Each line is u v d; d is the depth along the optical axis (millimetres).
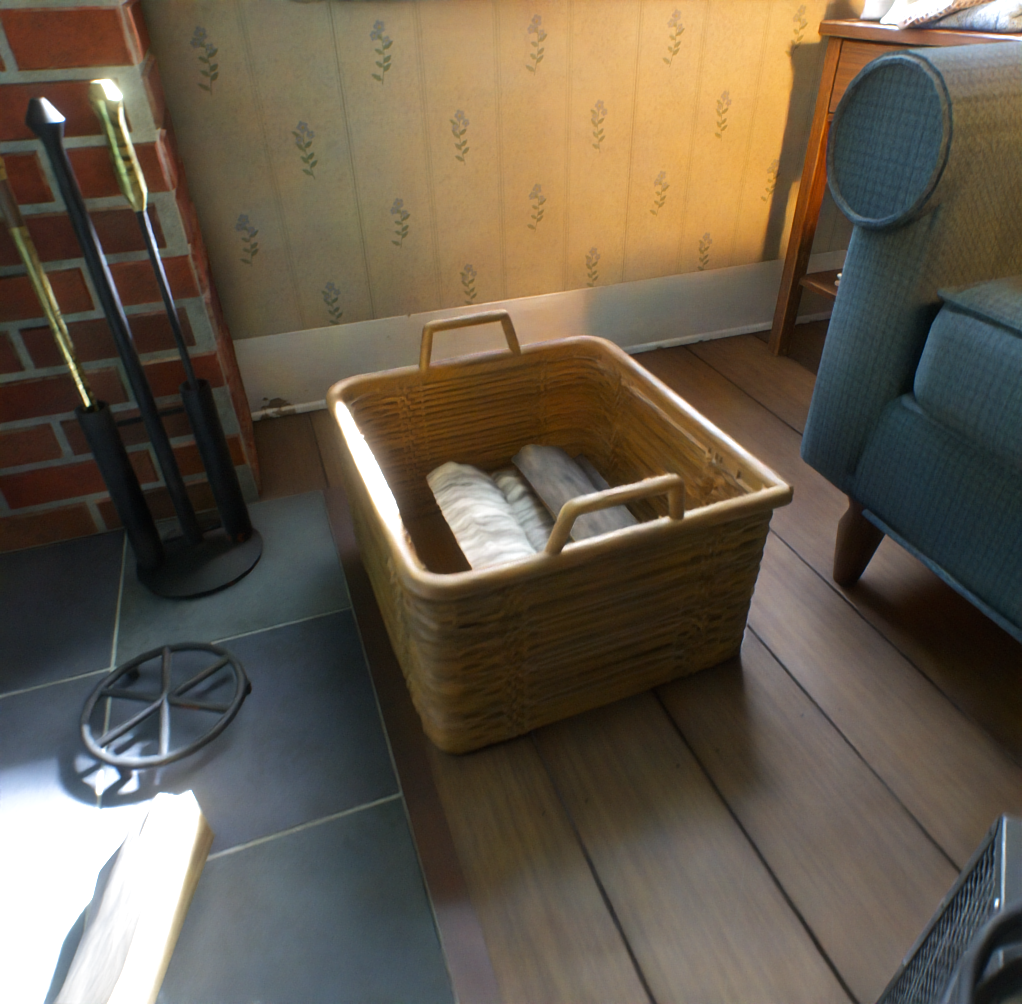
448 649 712
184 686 858
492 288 1466
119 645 948
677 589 787
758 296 1692
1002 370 660
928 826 742
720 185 1516
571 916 677
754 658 924
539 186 1385
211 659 926
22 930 667
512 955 651
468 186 1340
